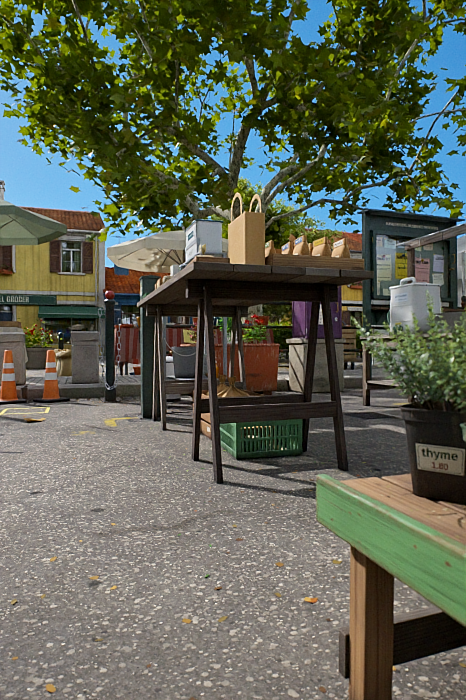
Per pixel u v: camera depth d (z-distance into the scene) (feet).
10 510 4.530
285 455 6.768
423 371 1.587
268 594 2.985
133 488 5.269
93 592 3.007
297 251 5.924
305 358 15.692
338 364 16.080
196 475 5.802
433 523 1.544
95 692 2.106
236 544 3.760
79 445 7.576
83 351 15.258
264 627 2.624
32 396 14.235
